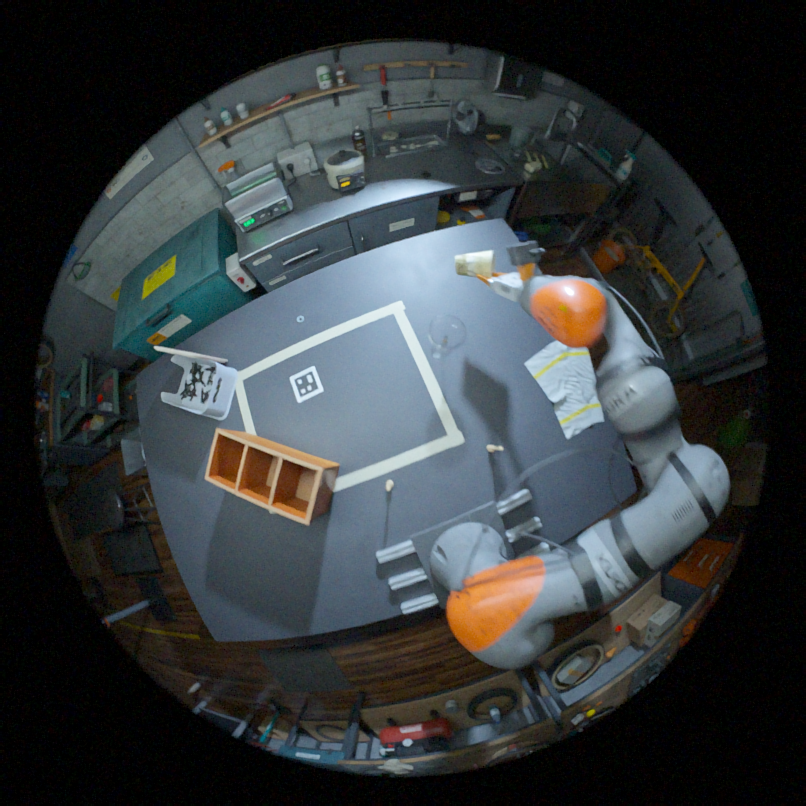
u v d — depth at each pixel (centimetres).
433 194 101.0
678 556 128.3
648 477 35.2
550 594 32.1
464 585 40.6
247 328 92.7
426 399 86.9
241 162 88.2
